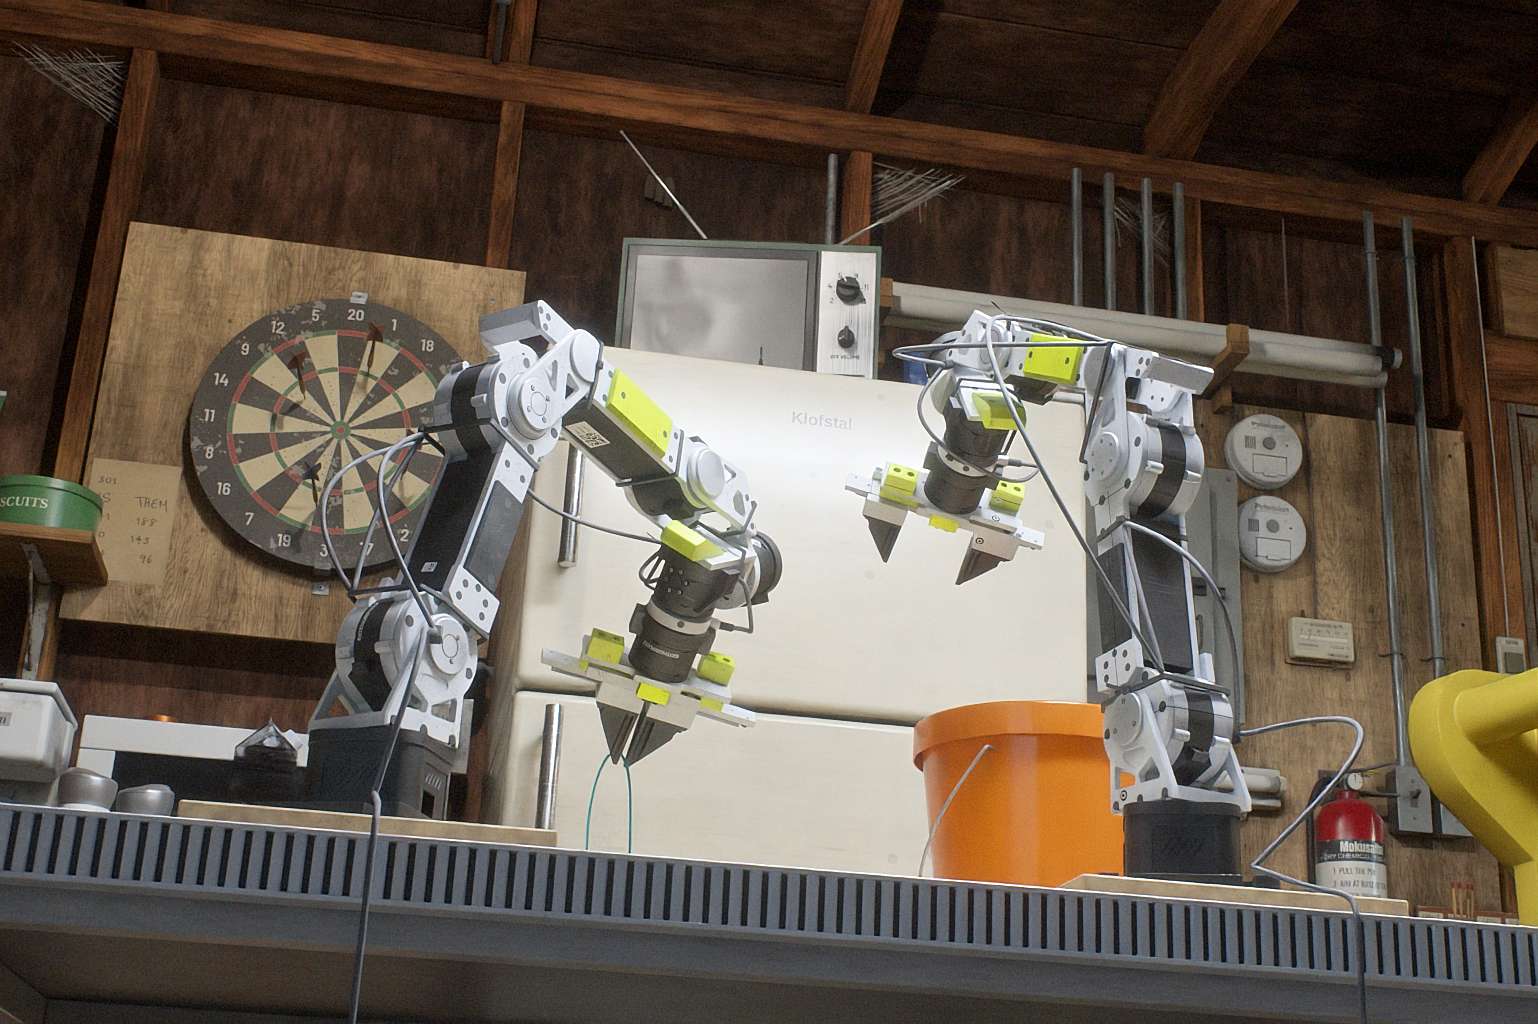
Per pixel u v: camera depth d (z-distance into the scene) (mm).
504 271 3359
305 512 3111
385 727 1420
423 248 3456
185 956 1657
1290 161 3875
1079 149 3684
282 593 3101
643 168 3593
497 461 1572
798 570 2496
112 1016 2008
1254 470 3462
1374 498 3532
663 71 3669
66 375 3256
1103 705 1614
